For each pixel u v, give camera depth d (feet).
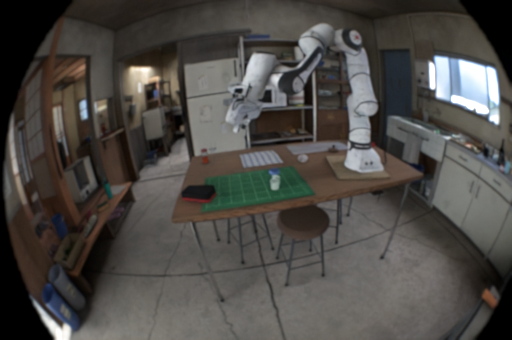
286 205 2.568
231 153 4.373
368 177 2.941
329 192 2.700
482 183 2.893
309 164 3.593
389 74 8.609
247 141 8.303
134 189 8.246
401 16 5.258
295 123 9.558
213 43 7.098
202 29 6.737
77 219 4.127
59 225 3.285
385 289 3.302
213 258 4.667
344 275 3.913
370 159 3.096
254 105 2.413
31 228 1.669
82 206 5.082
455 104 4.634
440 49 4.113
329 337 2.622
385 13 5.954
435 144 4.872
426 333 1.865
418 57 5.637
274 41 6.542
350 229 5.278
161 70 14.205
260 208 2.511
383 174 2.987
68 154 10.280
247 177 3.227
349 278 3.811
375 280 3.595
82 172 5.637
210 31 6.870
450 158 4.329
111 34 5.114
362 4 5.777
